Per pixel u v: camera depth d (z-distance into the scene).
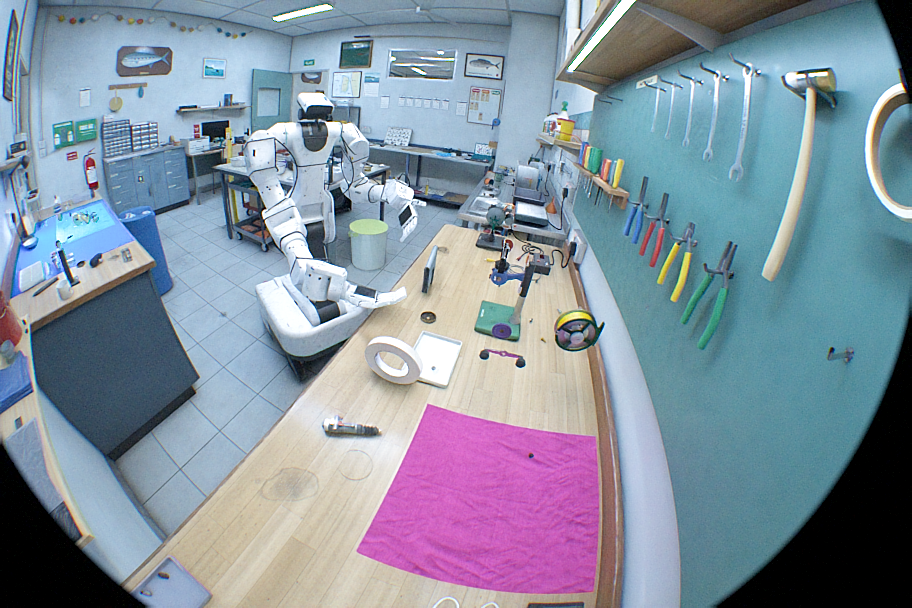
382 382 0.536
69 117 1.300
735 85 0.215
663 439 0.213
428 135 4.411
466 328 0.738
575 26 1.506
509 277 0.718
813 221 0.093
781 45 0.111
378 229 2.363
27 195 0.610
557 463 0.350
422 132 4.428
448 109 4.192
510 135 3.452
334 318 1.270
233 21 3.265
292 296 1.339
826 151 0.075
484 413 0.477
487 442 0.409
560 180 1.859
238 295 1.744
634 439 0.299
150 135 2.462
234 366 1.171
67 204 0.882
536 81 3.149
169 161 2.690
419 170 4.561
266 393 1.081
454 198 4.167
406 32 4.019
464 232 1.391
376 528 0.234
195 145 3.038
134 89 2.127
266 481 0.265
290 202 0.911
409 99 4.325
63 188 1.377
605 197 0.794
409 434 0.420
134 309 0.650
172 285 1.608
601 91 0.958
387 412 0.463
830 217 0.071
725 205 0.244
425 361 0.606
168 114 2.769
